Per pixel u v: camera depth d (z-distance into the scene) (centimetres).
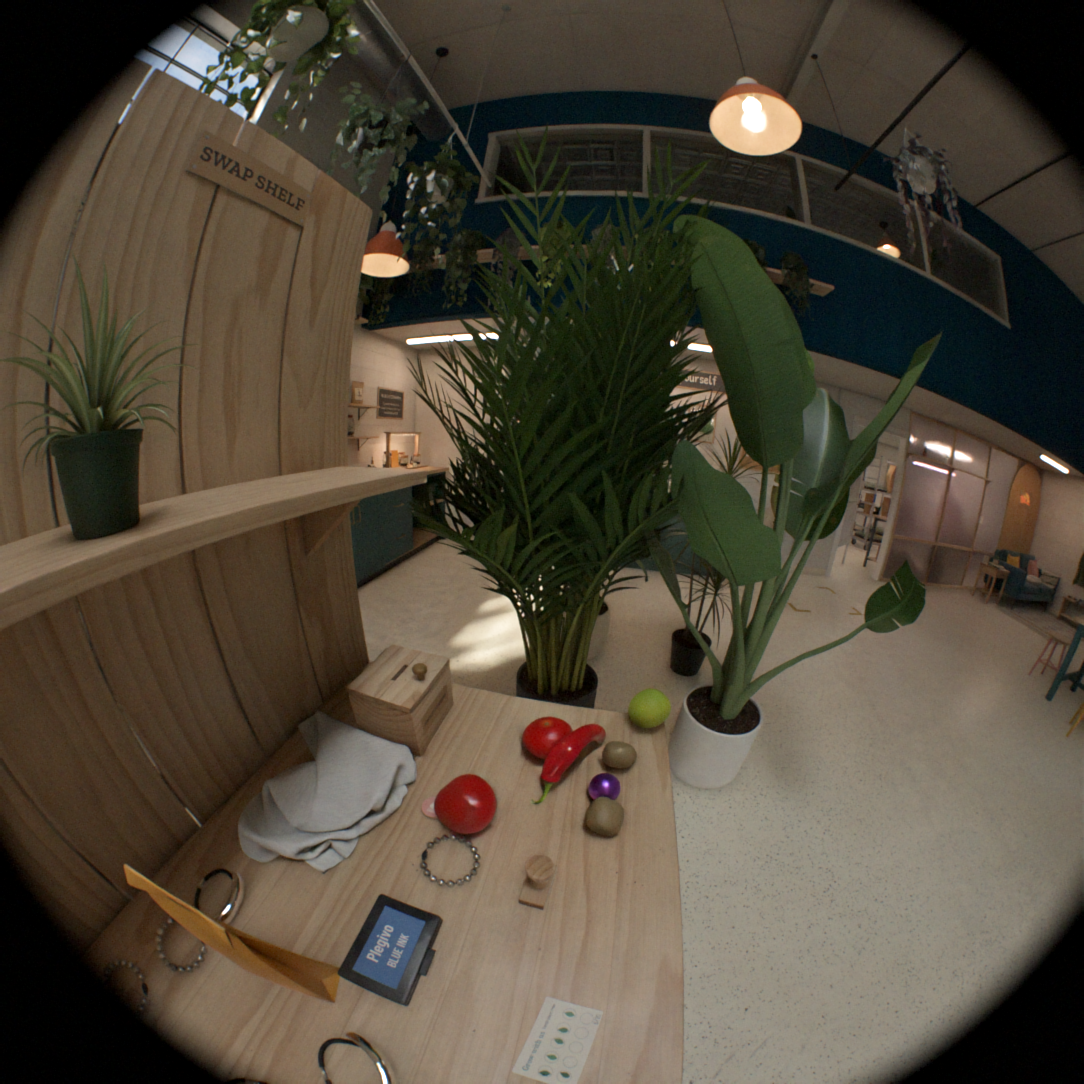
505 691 183.4
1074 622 180.1
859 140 148.9
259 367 32.2
